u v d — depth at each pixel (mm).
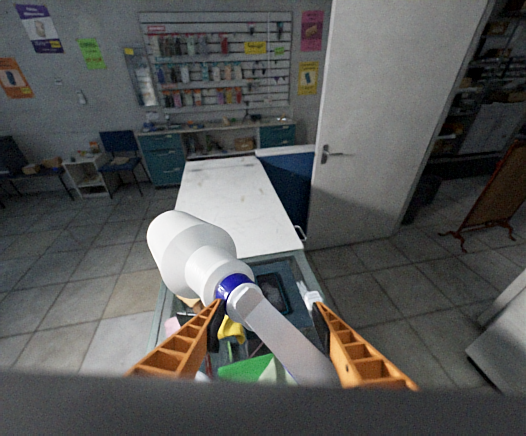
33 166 2907
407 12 1252
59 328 1632
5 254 2302
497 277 1895
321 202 1899
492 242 2248
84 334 1590
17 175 2877
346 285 1871
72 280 1996
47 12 2410
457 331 1535
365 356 88
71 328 1629
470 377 1314
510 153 1710
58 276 2039
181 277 182
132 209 2953
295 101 3401
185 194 1313
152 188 3439
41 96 2799
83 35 2562
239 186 1378
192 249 184
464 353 1421
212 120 3331
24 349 1516
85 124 3056
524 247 2178
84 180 3244
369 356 86
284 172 1860
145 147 2977
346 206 1984
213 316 111
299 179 1926
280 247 918
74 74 2740
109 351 1491
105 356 1465
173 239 189
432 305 1700
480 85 3816
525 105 3703
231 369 544
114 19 2537
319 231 2092
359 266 2038
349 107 1488
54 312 1740
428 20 1296
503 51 3173
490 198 1983
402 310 1673
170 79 2935
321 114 1481
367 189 1923
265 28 2823
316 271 2003
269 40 2890
